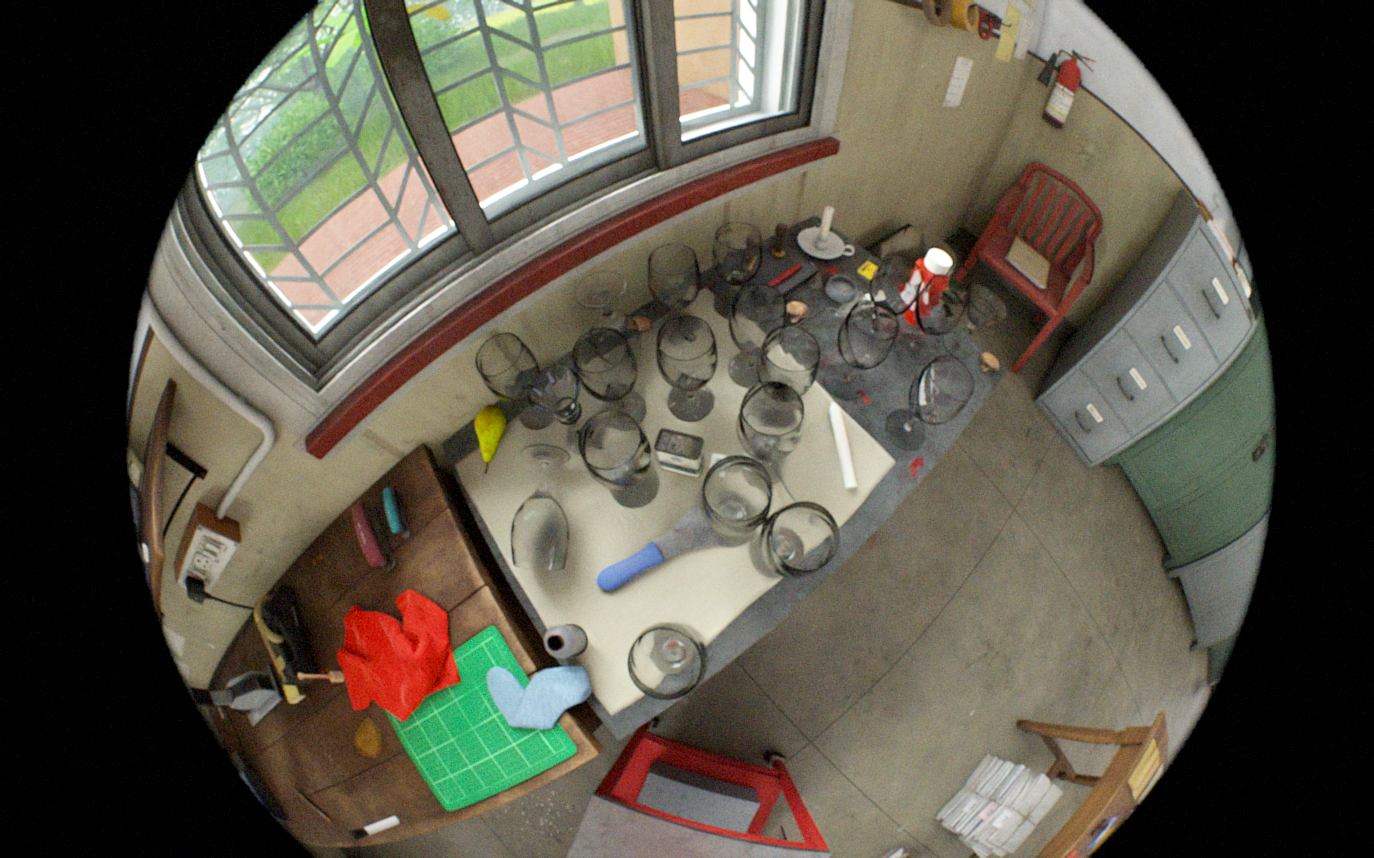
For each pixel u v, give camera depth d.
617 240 0.580
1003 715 0.984
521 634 0.517
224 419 0.277
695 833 0.458
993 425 1.488
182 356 0.163
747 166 0.628
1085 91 0.682
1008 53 0.702
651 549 0.574
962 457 1.432
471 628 0.496
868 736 1.025
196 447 0.239
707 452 0.651
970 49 0.630
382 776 0.361
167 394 0.146
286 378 0.344
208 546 0.271
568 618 0.543
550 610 0.548
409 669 0.441
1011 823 0.541
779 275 0.779
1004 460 1.419
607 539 0.594
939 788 0.893
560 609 0.549
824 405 0.682
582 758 0.421
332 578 0.512
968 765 0.916
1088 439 1.314
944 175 1.195
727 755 1.026
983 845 0.545
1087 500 1.313
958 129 0.976
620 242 0.588
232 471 0.320
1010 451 1.434
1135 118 0.516
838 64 0.535
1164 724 0.269
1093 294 1.352
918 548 1.293
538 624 0.539
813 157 0.691
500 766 0.403
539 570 0.574
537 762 0.412
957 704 1.036
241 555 0.389
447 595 0.515
